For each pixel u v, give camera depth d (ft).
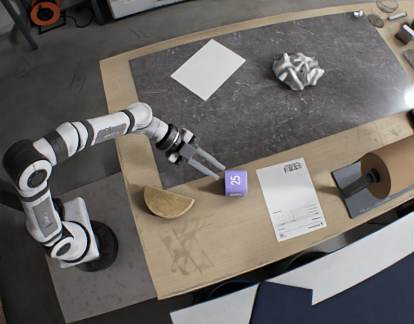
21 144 1.418
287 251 2.545
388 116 3.014
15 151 1.383
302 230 2.605
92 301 2.901
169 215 2.567
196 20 7.279
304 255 4.399
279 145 2.885
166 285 2.447
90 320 4.888
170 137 2.210
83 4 7.626
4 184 1.814
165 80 3.141
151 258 2.526
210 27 7.189
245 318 2.637
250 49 3.289
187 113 3.003
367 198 2.684
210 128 2.945
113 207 3.265
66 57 6.931
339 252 2.842
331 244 5.389
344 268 2.783
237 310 2.665
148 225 2.627
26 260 5.236
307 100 3.061
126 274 3.014
